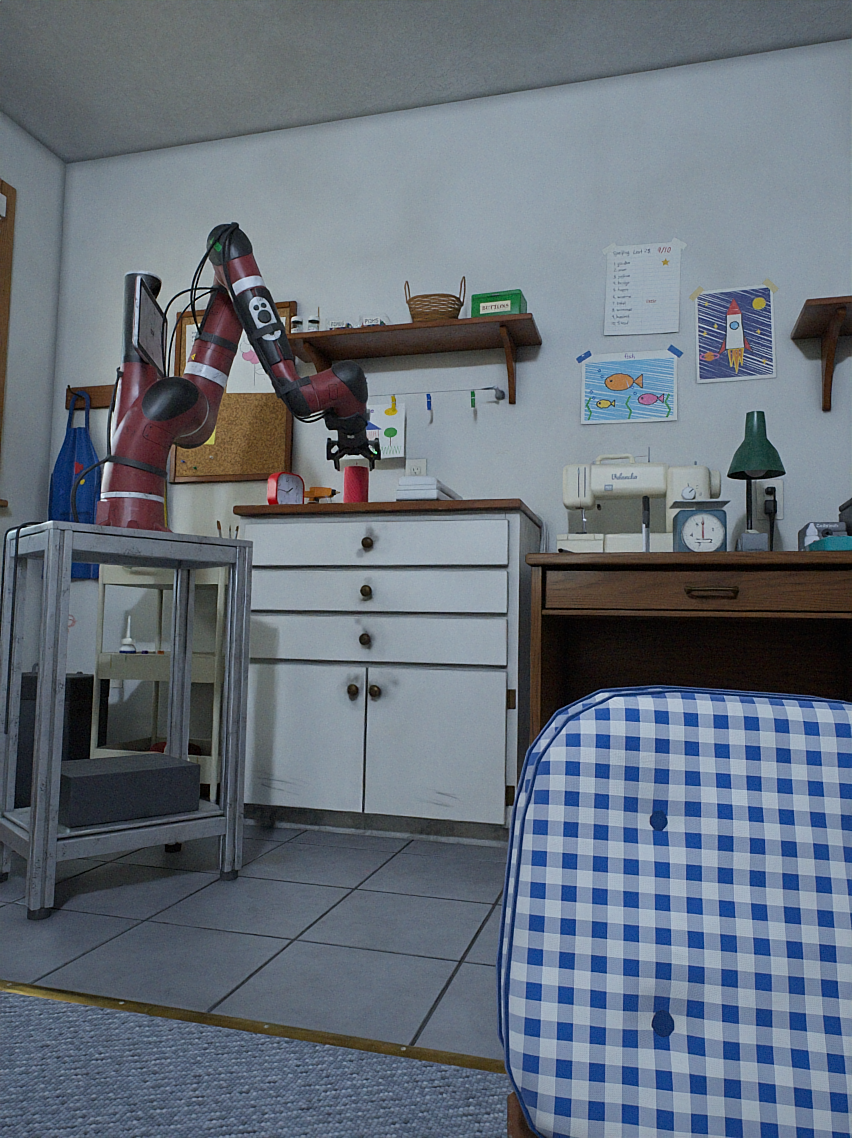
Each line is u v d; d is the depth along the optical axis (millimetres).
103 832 1645
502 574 2077
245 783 2222
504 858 2019
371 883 1797
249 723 2233
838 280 2311
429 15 2297
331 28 2354
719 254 2405
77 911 1588
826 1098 528
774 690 2206
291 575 2234
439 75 2543
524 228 2571
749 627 2235
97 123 2820
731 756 608
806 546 1839
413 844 2135
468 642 2087
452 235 2634
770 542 2286
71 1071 1013
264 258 2812
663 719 621
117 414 1825
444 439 2587
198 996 1228
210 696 2737
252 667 2244
